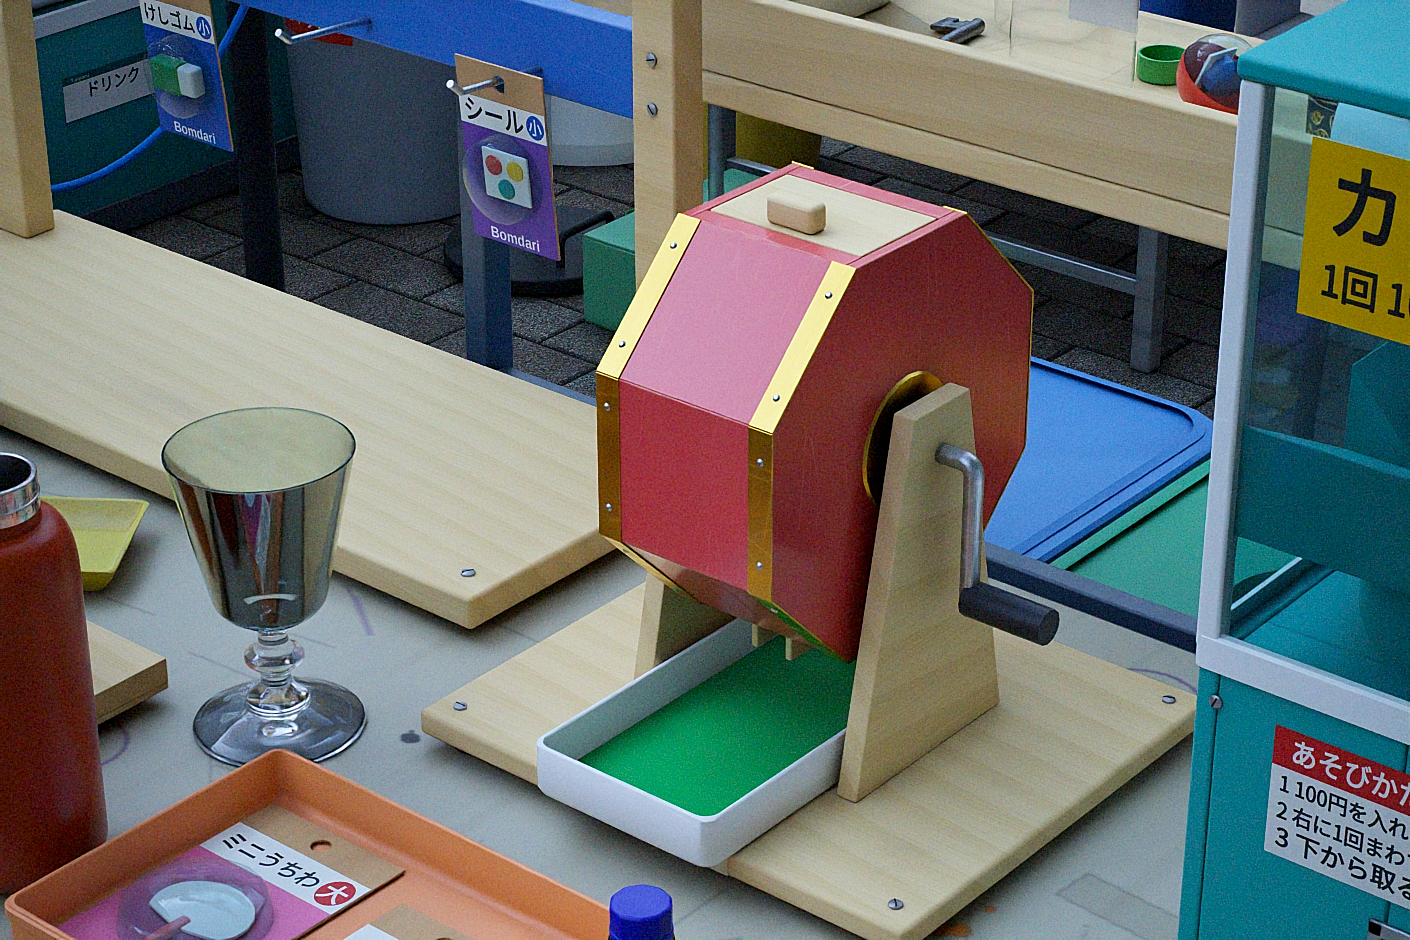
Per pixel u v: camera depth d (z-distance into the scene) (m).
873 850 1.425
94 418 1.821
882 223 1.411
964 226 1.424
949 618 1.478
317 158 3.988
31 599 1.358
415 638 1.644
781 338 1.368
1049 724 1.523
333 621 1.661
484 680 1.562
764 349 1.370
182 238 3.962
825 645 1.434
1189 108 1.563
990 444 1.500
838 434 1.392
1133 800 1.502
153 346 1.912
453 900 1.423
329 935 1.398
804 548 1.397
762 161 4.063
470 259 1.950
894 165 4.187
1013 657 1.582
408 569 1.654
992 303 1.463
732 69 1.750
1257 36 3.560
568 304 3.772
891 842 1.431
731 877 1.444
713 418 1.370
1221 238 1.574
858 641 1.457
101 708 1.549
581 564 1.693
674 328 1.398
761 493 1.366
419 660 1.624
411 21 1.753
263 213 2.554
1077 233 3.972
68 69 3.825
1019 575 1.745
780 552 1.383
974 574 1.437
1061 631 1.650
